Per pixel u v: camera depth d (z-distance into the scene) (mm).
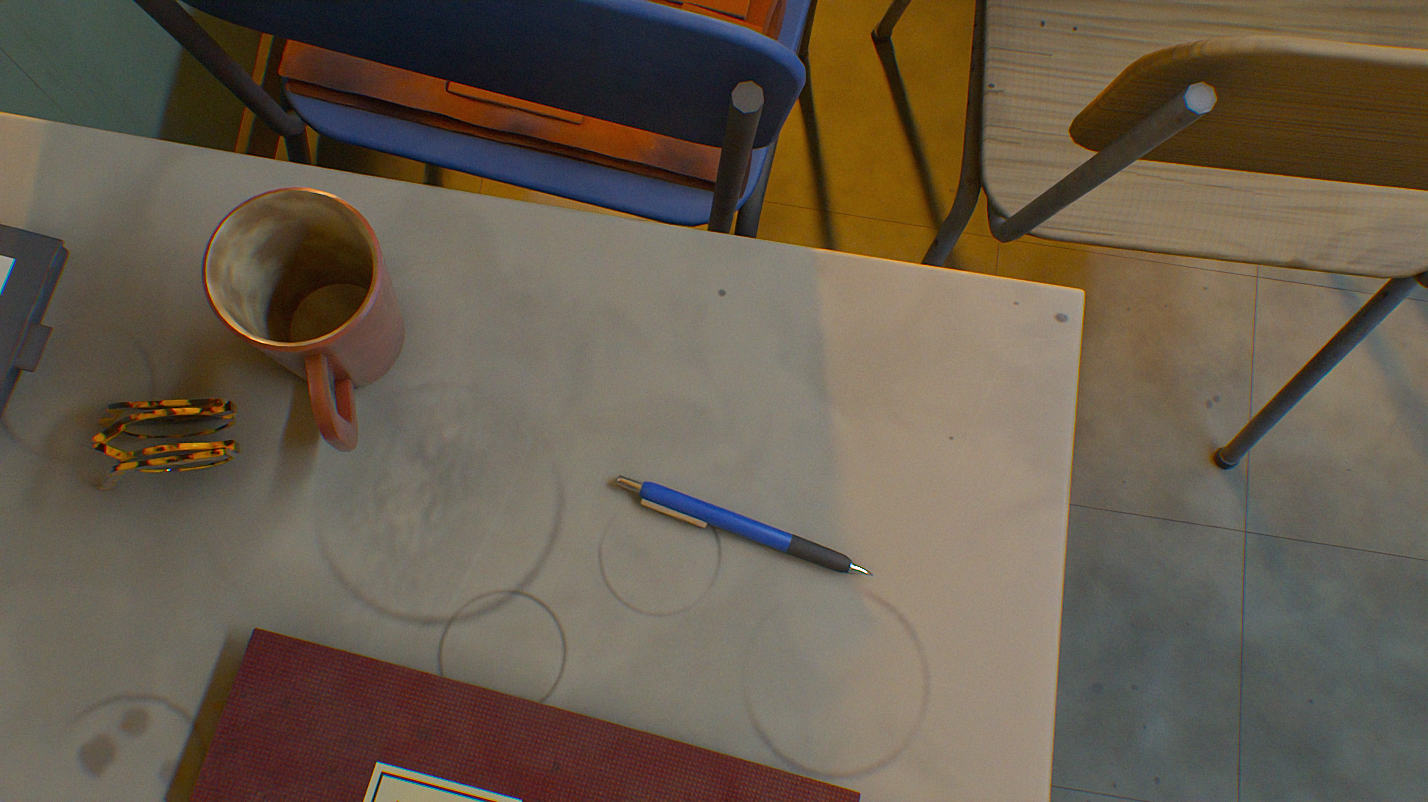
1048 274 1508
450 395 675
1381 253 1050
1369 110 728
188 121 1246
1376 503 1472
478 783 614
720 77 699
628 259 700
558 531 663
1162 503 1454
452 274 690
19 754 622
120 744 625
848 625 663
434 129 1017
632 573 661
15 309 652
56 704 628
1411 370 1512
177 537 649
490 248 695
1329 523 1463
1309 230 1050
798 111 1533
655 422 680
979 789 649
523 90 817
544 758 618
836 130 1531
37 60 964
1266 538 1454
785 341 695
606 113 822
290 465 661
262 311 631
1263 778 1393
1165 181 1052
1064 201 878
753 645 657
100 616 638
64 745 624
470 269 692
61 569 642
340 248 633
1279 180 1059
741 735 646
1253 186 1056
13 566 641
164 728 628
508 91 828
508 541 660
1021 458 690
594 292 694
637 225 704
